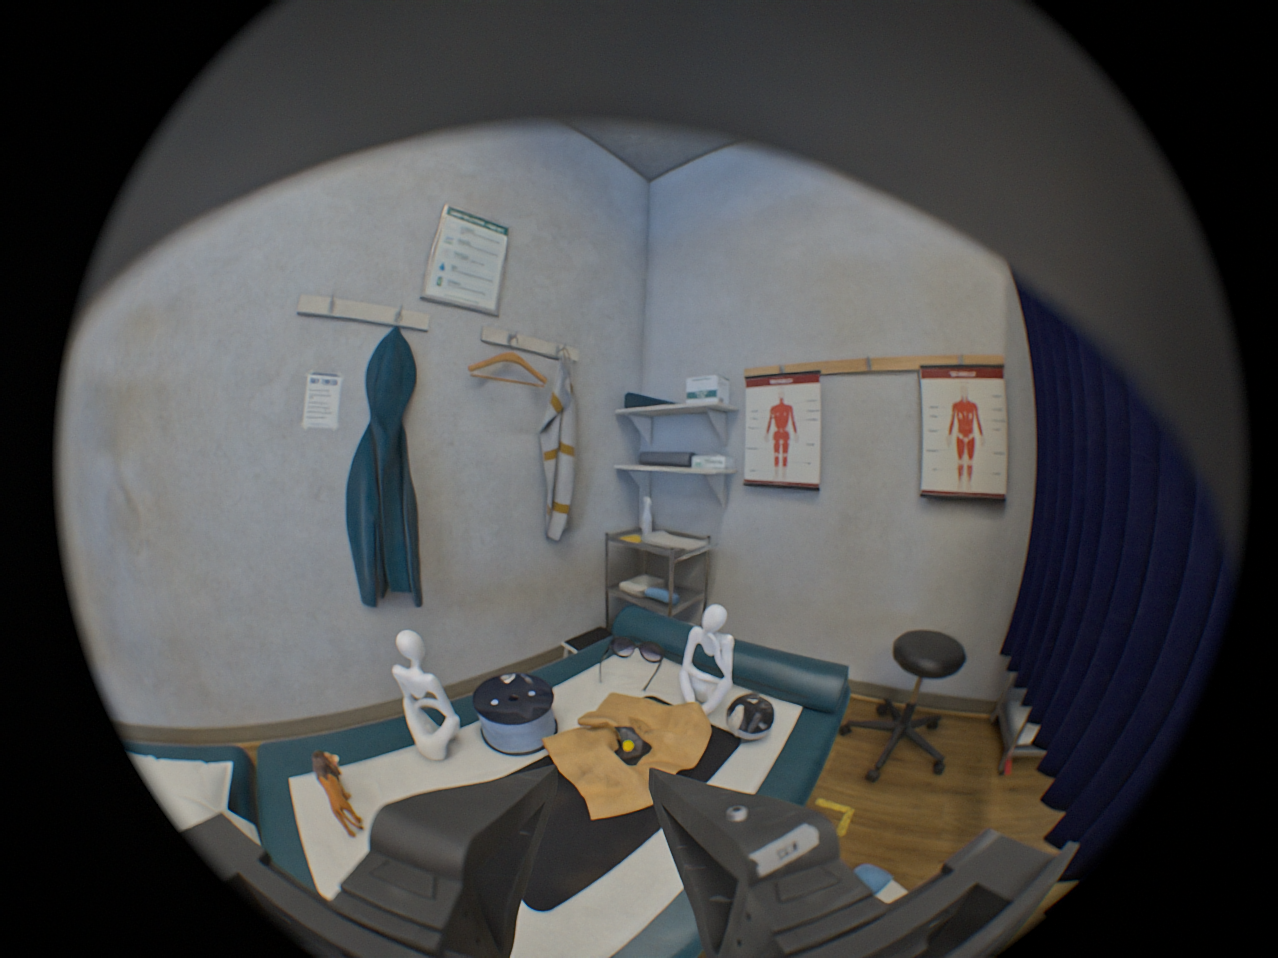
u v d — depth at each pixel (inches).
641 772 17.11
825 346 61.44
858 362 56.82
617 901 7.53
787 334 66.54
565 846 10.79
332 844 4.95
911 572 50.60
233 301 21.20
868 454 56.78
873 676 52.98
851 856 19.53
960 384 43.65
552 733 20.33
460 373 54.64
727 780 16.50
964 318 42.83
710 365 79.01
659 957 4.14
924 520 49.61
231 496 24.43
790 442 65.34
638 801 14.25
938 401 46.57
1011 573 37.50
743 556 73.72
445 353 52.01
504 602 62.49
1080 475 19.88
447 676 51.37
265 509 29.10
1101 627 11.67
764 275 69.01
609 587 78.71
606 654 31.61
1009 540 38.41
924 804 23.25
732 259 73.98
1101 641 10.13
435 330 50.01
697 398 72.99
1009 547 38.30
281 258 26.09
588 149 70.53
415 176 40.17
